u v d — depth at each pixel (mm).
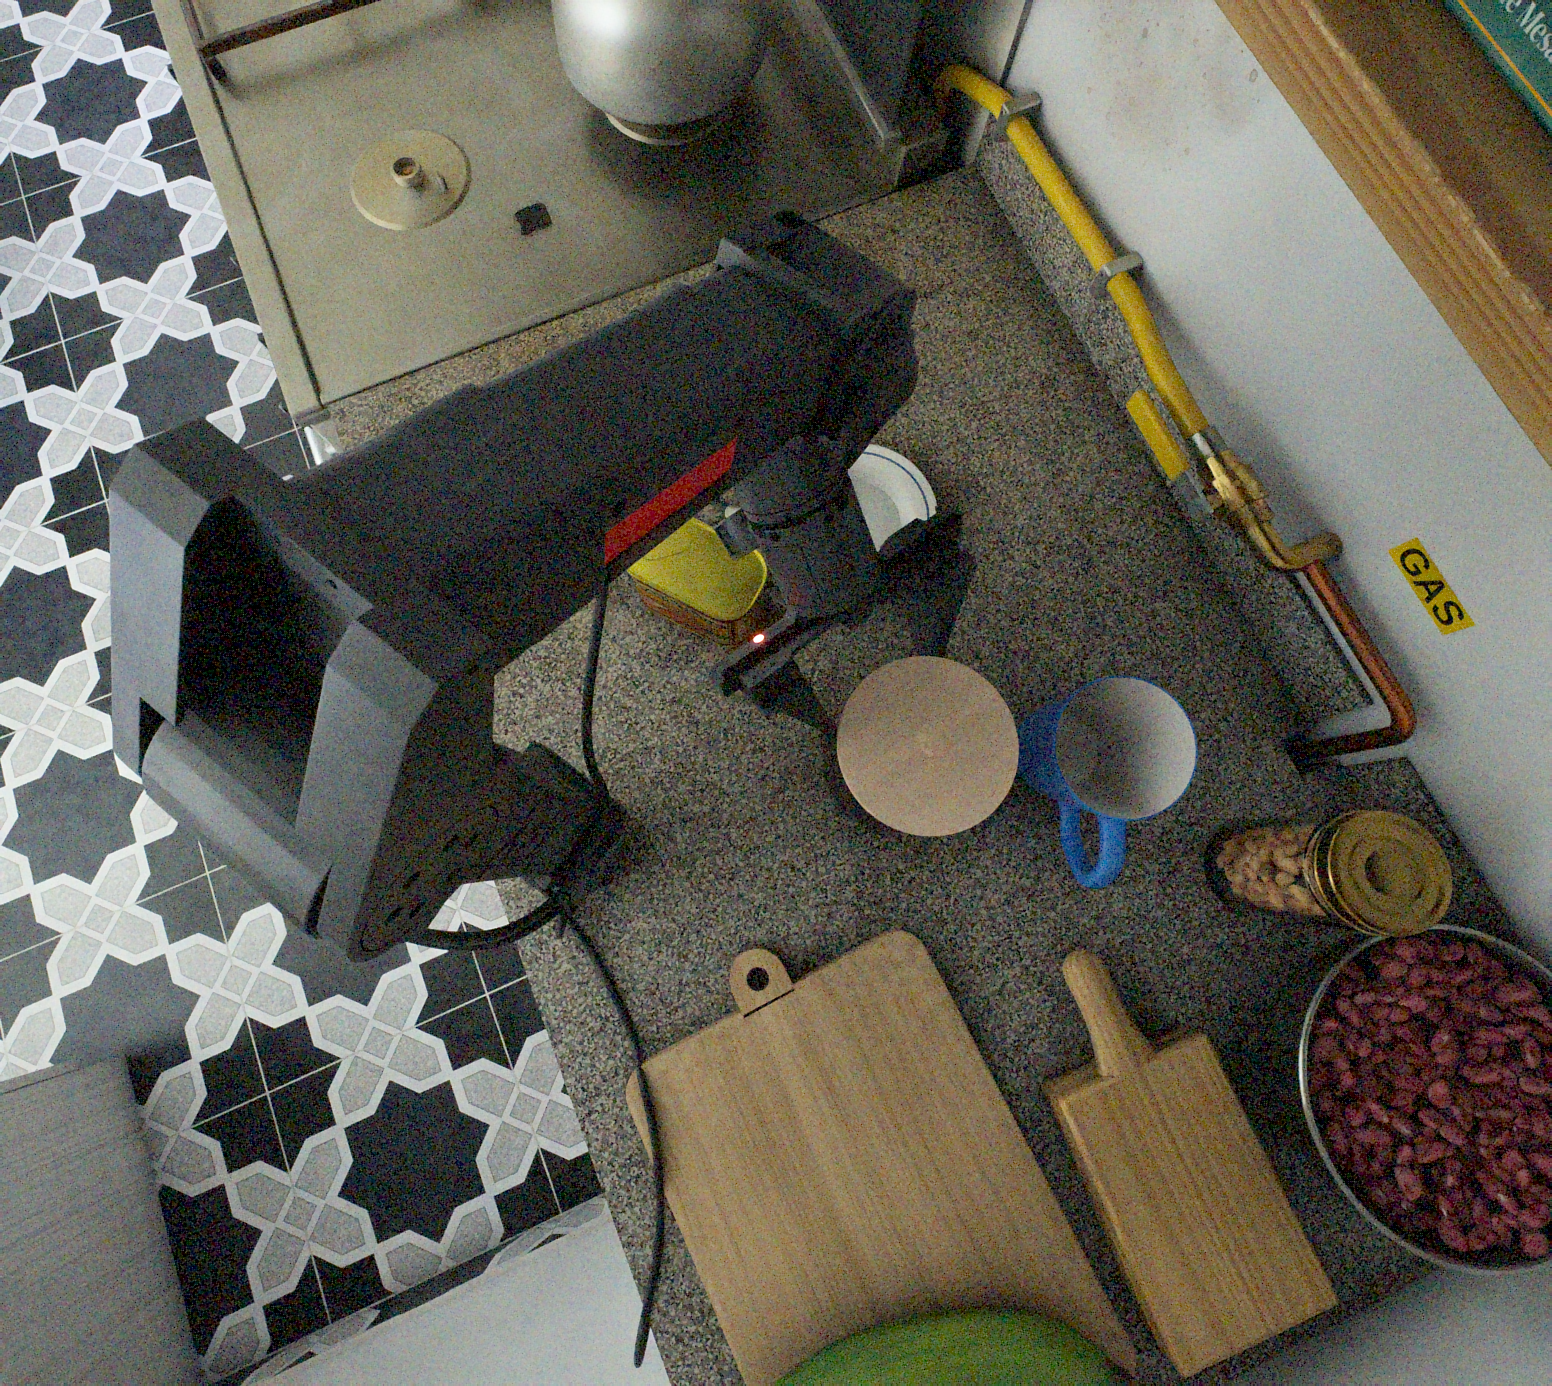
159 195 1772
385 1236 1315
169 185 1778
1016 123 610
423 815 180
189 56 743
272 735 193
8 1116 1146
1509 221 245
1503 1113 455
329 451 860
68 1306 1120
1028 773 550
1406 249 267
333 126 735
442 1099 1361
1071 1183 527
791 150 729
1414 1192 450
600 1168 529
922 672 469
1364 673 537
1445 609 463
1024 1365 449
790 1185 510
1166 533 629
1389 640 508
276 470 1623
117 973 1407
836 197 717
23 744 1498
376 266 701
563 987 554
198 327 1697
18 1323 1051
